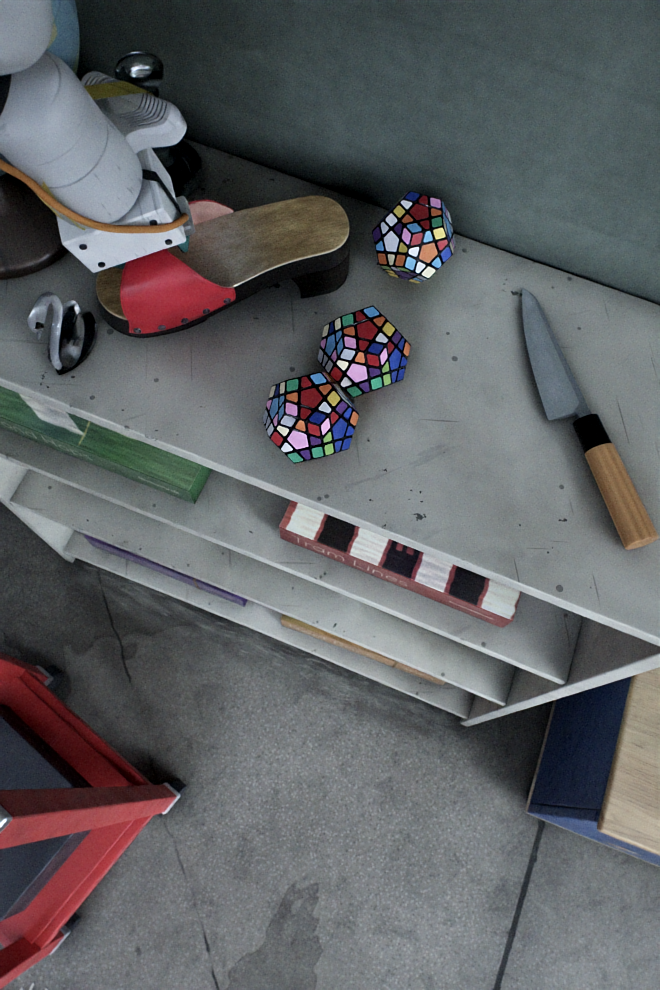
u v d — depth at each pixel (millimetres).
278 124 716
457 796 1397
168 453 881
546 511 635
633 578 617
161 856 1330
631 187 627
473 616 881
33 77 430
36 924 1090
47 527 1359
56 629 1473
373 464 643
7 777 1074
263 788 1383
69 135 449
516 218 706
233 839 1347
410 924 1311
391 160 702
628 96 556
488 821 1384
